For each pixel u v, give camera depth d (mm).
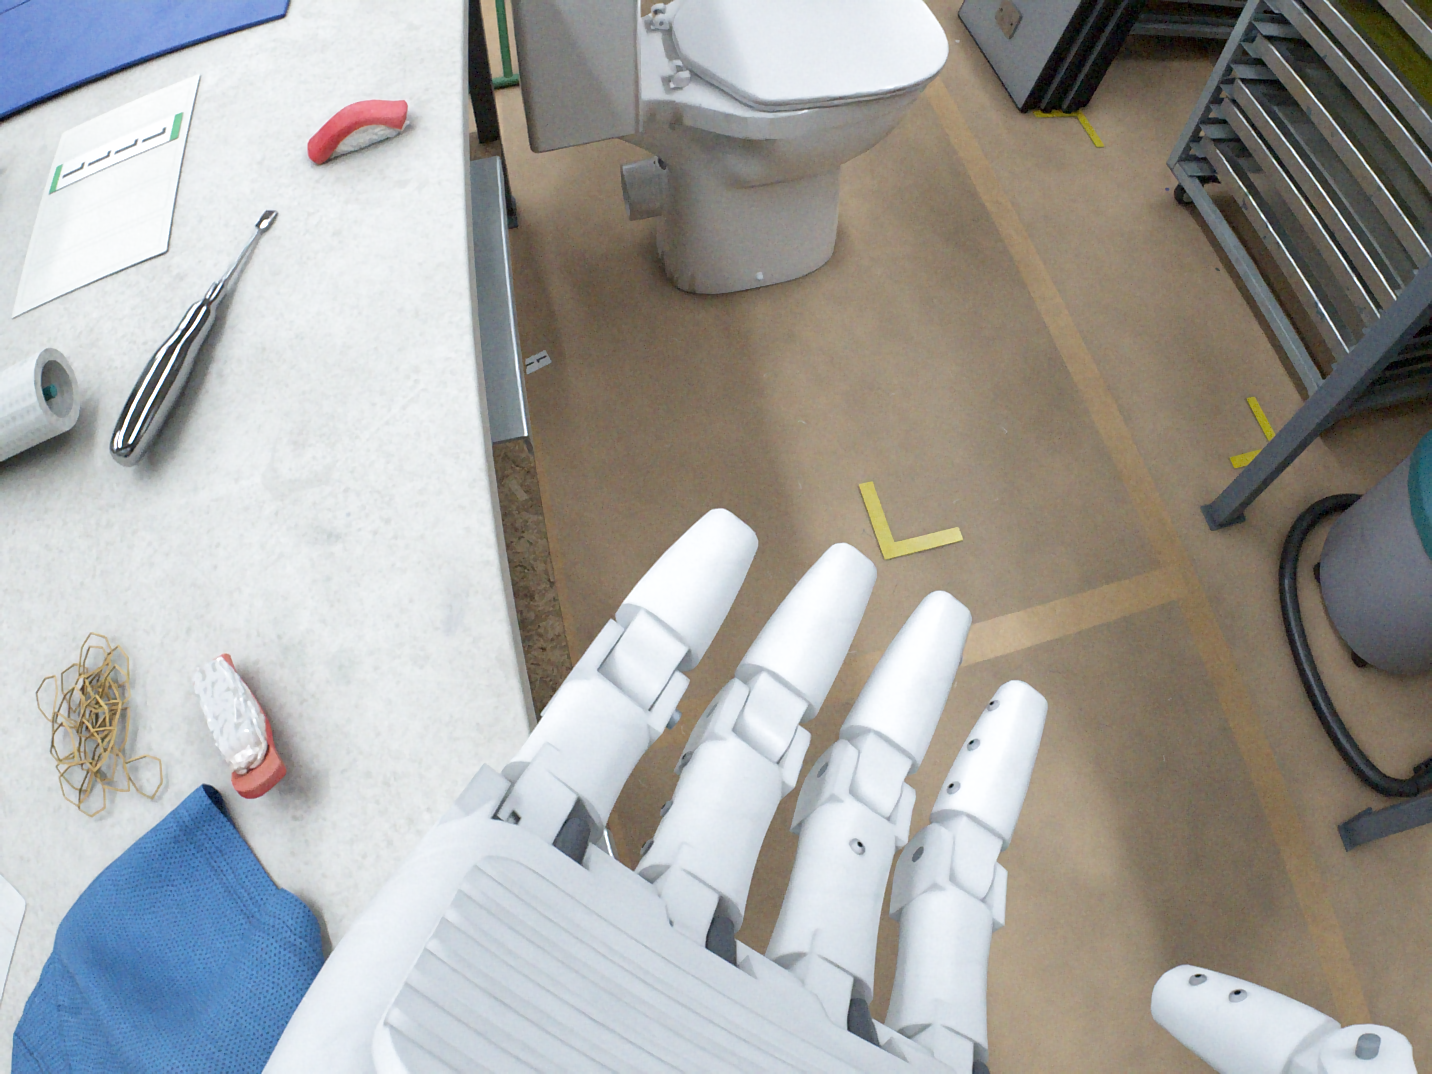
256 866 309
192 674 343
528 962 51
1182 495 1581
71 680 323
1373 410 1774
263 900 303
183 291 437
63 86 494
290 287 451
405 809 340
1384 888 1282
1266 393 1735
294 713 348
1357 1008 1176
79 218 446
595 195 1691
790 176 1388
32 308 409
